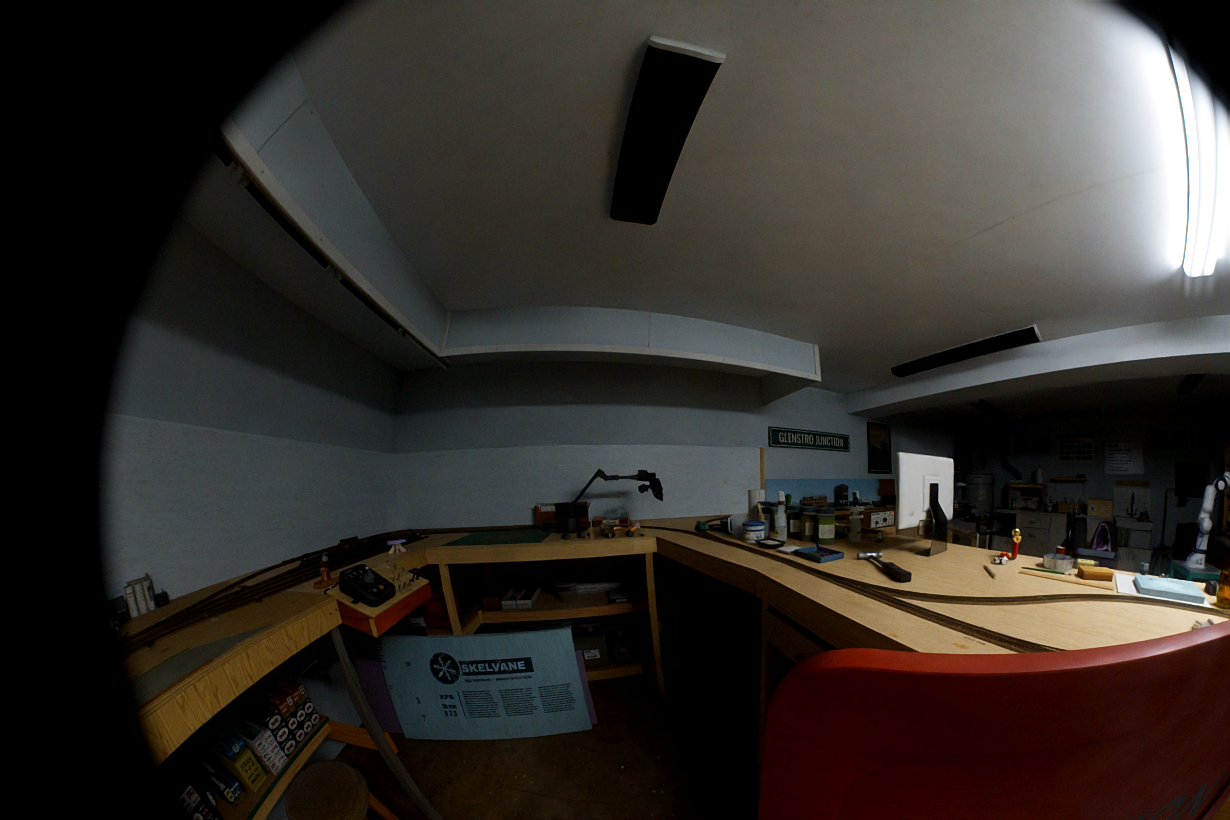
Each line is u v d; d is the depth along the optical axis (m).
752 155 0.512
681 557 1.318
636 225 0.731
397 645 0.850
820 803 0.052
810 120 0.371
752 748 1.185
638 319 1.409
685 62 0.194
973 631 0.404
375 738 0.354
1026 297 0.849
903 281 1.046
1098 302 0.593
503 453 1.789
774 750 0.058
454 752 0.806
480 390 1.690
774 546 1.194
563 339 1.263
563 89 0.216
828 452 2.965
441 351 0.987
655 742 1.213
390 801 0.356
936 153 0.368
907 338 1.609
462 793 0.608
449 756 0.768
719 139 0.455
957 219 0.592
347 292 0.474
